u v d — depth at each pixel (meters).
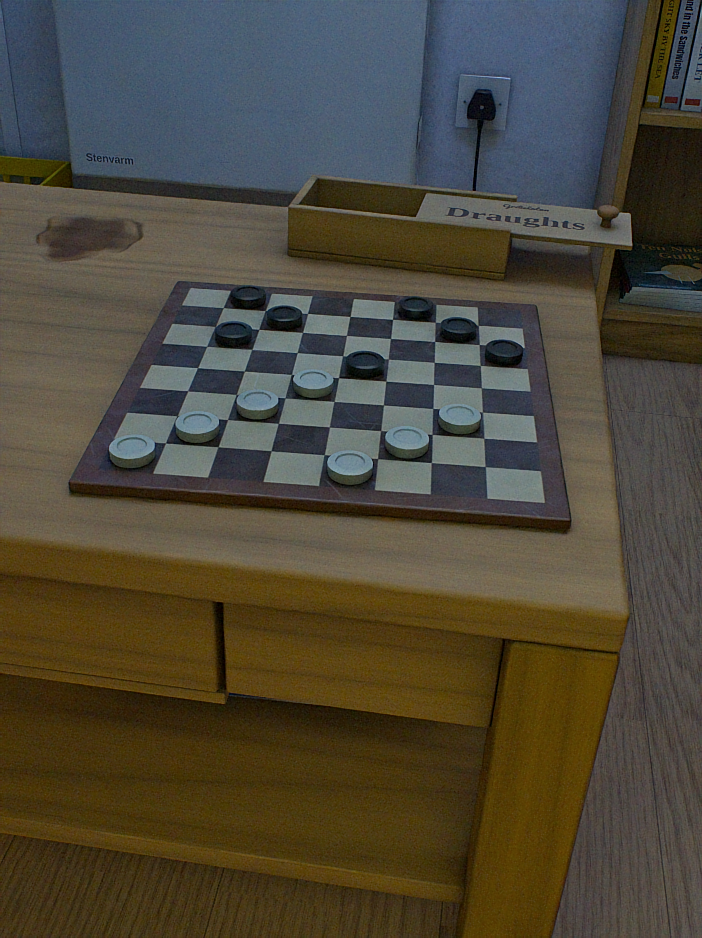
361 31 1.667
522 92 1.782
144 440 0.627
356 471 0.607
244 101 1.756
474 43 1.751
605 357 1.737
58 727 0.837
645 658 1.143
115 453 0.614
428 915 0.876
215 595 0.572
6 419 0.673
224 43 1.709
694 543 1.319
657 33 1.480
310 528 0.588
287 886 0.894
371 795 0.792
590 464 0.654
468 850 0.742
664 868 0.922
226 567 0.561
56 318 0.797
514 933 0.698
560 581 0.557
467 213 0.903
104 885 0.888
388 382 0.714
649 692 1.100
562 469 0.634
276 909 0.875
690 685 1.111
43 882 0.888
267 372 0.719
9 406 0.687
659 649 1.155
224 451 0.634
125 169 1.853
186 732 0.837
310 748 0.828
